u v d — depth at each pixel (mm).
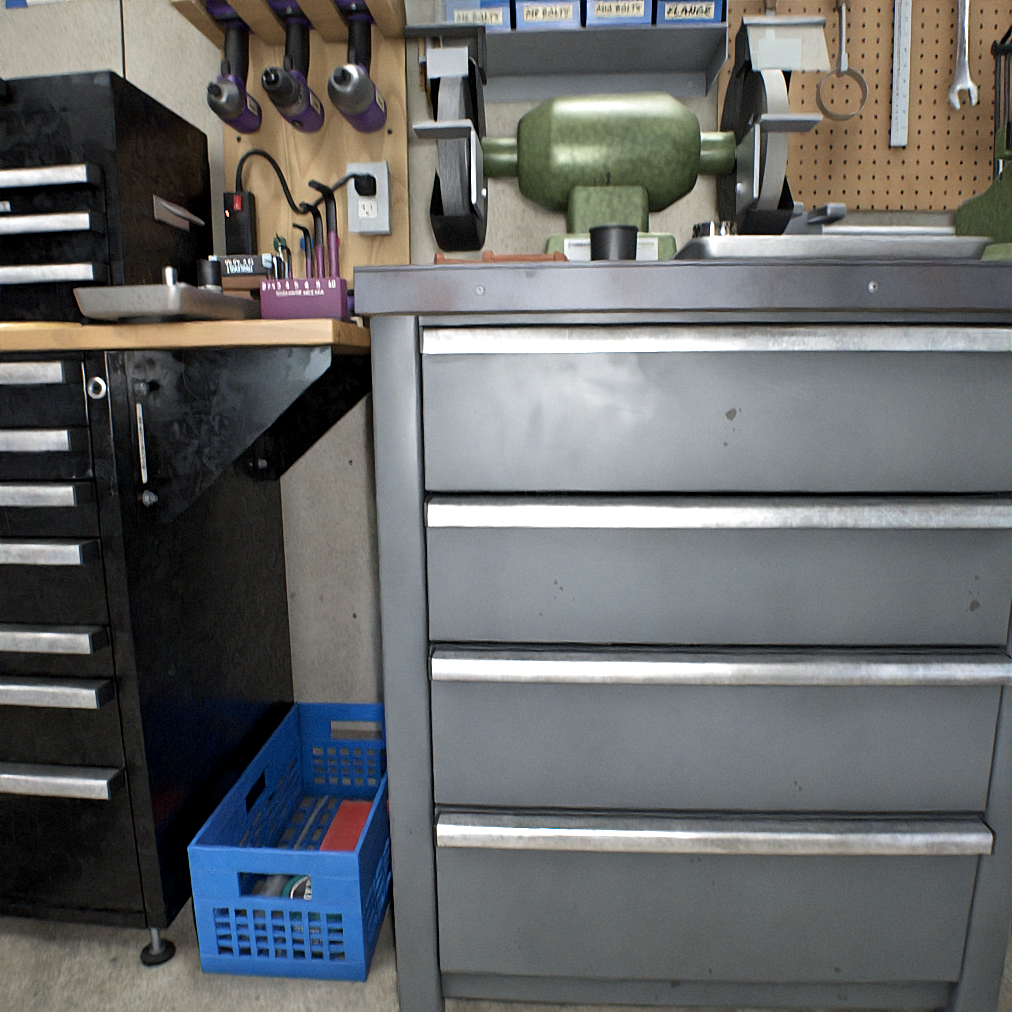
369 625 1506
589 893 837
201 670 1105
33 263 1084
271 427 1333
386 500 778
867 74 1255
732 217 961
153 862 973
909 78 1251
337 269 908
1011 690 766
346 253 1370
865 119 1267
